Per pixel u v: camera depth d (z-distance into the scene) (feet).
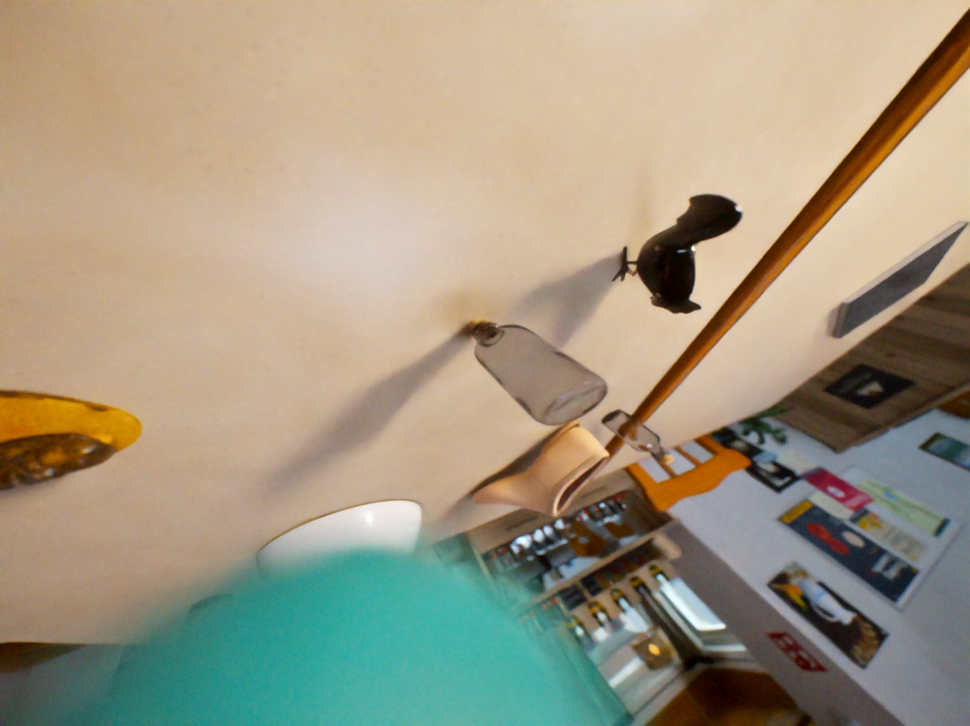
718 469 3.079
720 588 6.340
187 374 0.488
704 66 0.465
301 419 0.660
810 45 0.509
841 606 5.515
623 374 1.172
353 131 0.358
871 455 9.393
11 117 0.263
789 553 6.498
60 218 0.316
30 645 4.301
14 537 0.582
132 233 0.345
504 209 0.502
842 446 9.252
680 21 0.410
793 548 6.601
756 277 1.000
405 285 0.529
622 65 0.420
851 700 4.806
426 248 0.496
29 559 0.637
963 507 7.917
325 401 0.651
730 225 0.491
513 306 0.671
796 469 8.624
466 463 1.184
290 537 0.975
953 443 10.168
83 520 0.620
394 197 0.425
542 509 1.248
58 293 0.357
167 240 0.362
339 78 0.323
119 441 0.505
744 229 0.809
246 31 0.279
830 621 5.298
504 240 0.543
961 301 6.905
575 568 14.111
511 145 0.437
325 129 0.347
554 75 0.397
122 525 0.675
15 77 0.251
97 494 0.587
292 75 0.309
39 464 0.426
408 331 0.604
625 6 0.375
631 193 0.580
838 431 9.285
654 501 2.709
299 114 0.331
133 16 0.252
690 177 0.609
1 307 0.346
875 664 4.879
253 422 0.613
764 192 0.733
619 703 10.242
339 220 0.418
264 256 0.413
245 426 0.612
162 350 0.447
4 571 0.633
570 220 0.569
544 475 1.230
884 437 10.222
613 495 7.206
